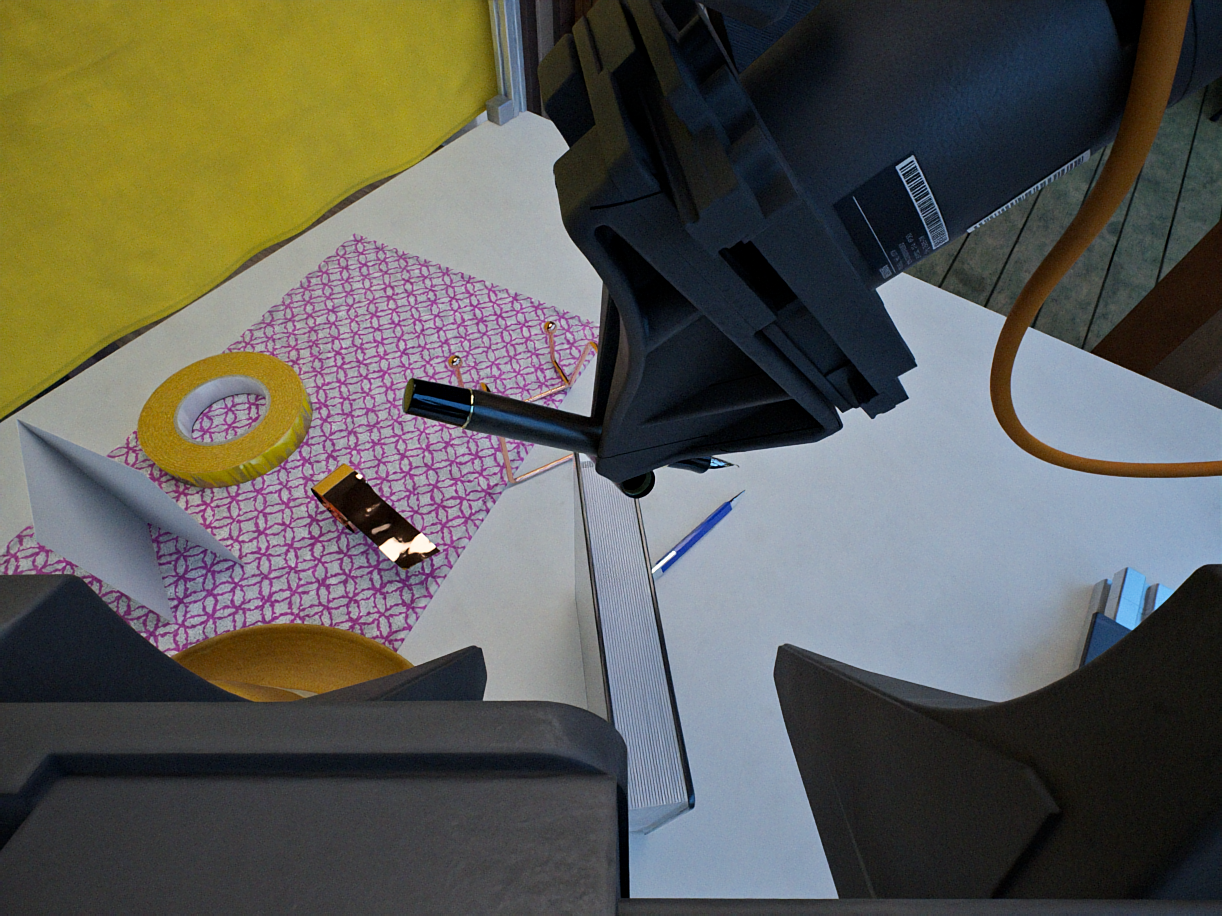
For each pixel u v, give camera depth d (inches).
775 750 18.20
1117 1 4.01
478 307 27.47
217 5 22.64
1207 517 23.26
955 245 82.01
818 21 4.48
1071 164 4.56
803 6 3.96
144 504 18.78
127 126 22.14
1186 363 31.06
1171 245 83.96
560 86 4.98
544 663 19.29
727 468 23.56
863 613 20.62
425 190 32.23
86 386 24.39
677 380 6.70
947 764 2.95
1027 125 4.15
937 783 3.05
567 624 20.00
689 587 20.87
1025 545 22.28
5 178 20.29
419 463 22.90
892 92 4.19
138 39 21.45
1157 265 81.50
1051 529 22.69
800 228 4.15
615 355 7.43
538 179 33.18
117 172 22.51
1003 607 20.95
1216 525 23.09
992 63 3.96
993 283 78.09
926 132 4.23
